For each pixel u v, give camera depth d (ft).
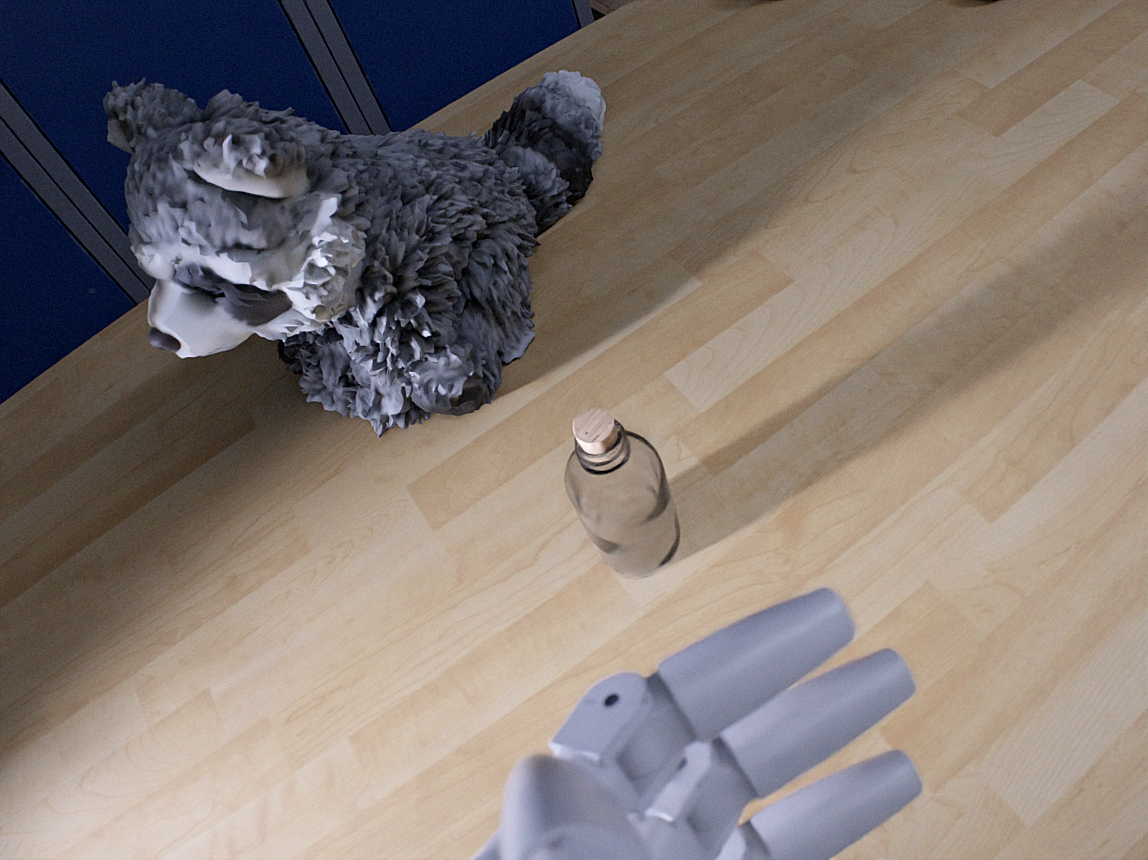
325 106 2.752
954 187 1.467
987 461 1.162
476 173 1.358
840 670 0.433
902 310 1.346
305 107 2.714
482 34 2.889
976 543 1.100
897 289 1.372
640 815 0.382
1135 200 1.348
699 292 1.474
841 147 1.594
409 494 1.385
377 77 2.785
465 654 1.202
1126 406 1.146
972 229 1.403
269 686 1.247
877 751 0.987
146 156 1.008
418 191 1.223
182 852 1.122
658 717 0.391
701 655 0.397
